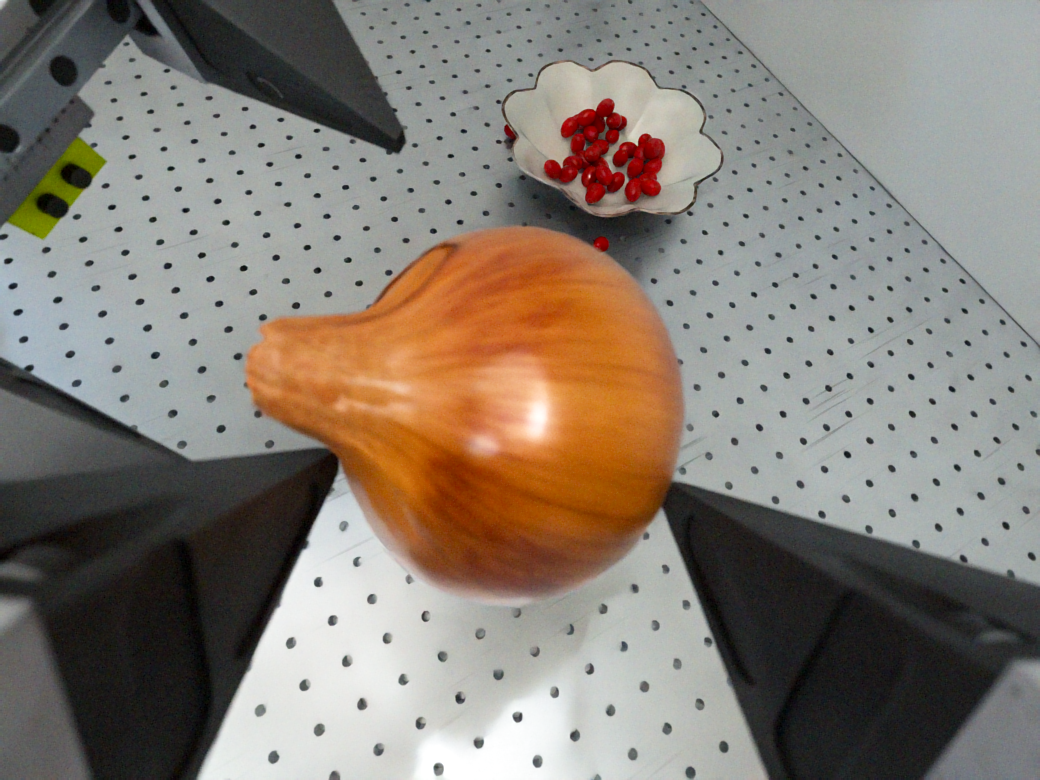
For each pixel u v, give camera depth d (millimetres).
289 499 70
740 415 374
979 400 402
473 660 291
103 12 108
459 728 277
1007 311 442
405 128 461
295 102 120
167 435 324
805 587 57
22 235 372
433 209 422
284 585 72
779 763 58
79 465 89
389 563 307
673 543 331
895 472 369
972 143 416
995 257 434
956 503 364
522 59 513
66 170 126
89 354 341
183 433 326
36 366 334
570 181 427
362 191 422
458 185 436
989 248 435
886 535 348
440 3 536
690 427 371
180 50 121
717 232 445
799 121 519
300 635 287
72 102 121
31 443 86
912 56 428
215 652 53
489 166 450
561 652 298
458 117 469
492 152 456
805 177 486
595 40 538
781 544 64
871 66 459
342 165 431
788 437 371
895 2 423
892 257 455
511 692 287
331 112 117
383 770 266
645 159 441
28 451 86
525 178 450
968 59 396
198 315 361
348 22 508
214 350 351
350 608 295
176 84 449
